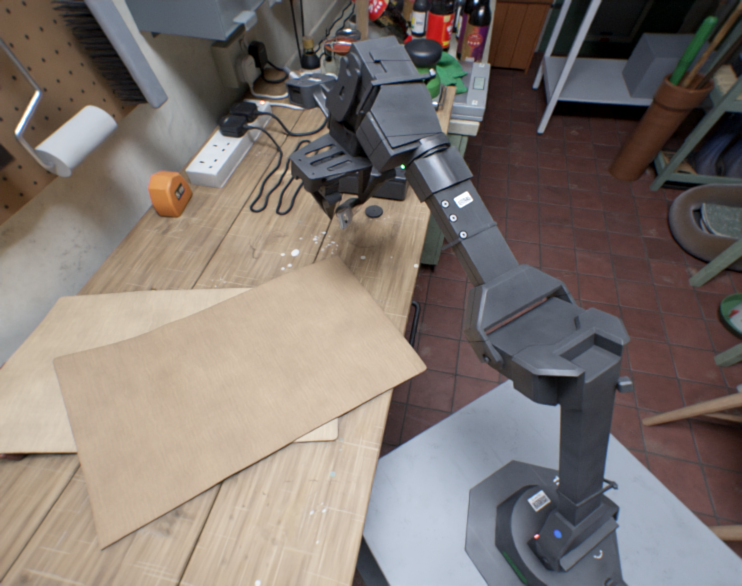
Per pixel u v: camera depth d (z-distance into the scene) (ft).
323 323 1.859
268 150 2.728
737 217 6.024
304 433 1.557
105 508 1.418
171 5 2.026
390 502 1.979
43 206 1.833
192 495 1.437
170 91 2.484
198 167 2.438
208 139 2.805
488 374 4.869
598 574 1.599
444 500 1.984
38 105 1.658
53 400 1.574
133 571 1.328
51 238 1.898
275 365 1.730
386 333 1.847
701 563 1.849
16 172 1.620
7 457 1.479
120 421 1.582
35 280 1.862
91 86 1.868
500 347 1.087
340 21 4.992
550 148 7.665
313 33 4.421
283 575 1.317
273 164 2.634
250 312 1.893
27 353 1.696
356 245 2.199
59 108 1.742
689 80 5.666
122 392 1.648
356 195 2.449
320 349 1.780
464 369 4.909
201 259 2.138
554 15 9.427
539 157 7.493
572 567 1.460
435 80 2.926
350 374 1.711
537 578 1.600
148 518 1.399
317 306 1.913
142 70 1.808
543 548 1.465
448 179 1.135
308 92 1.422
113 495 1.440
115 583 1.311
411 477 2.047
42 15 1.626
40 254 1.861
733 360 4.782
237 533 1.387
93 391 1.624
